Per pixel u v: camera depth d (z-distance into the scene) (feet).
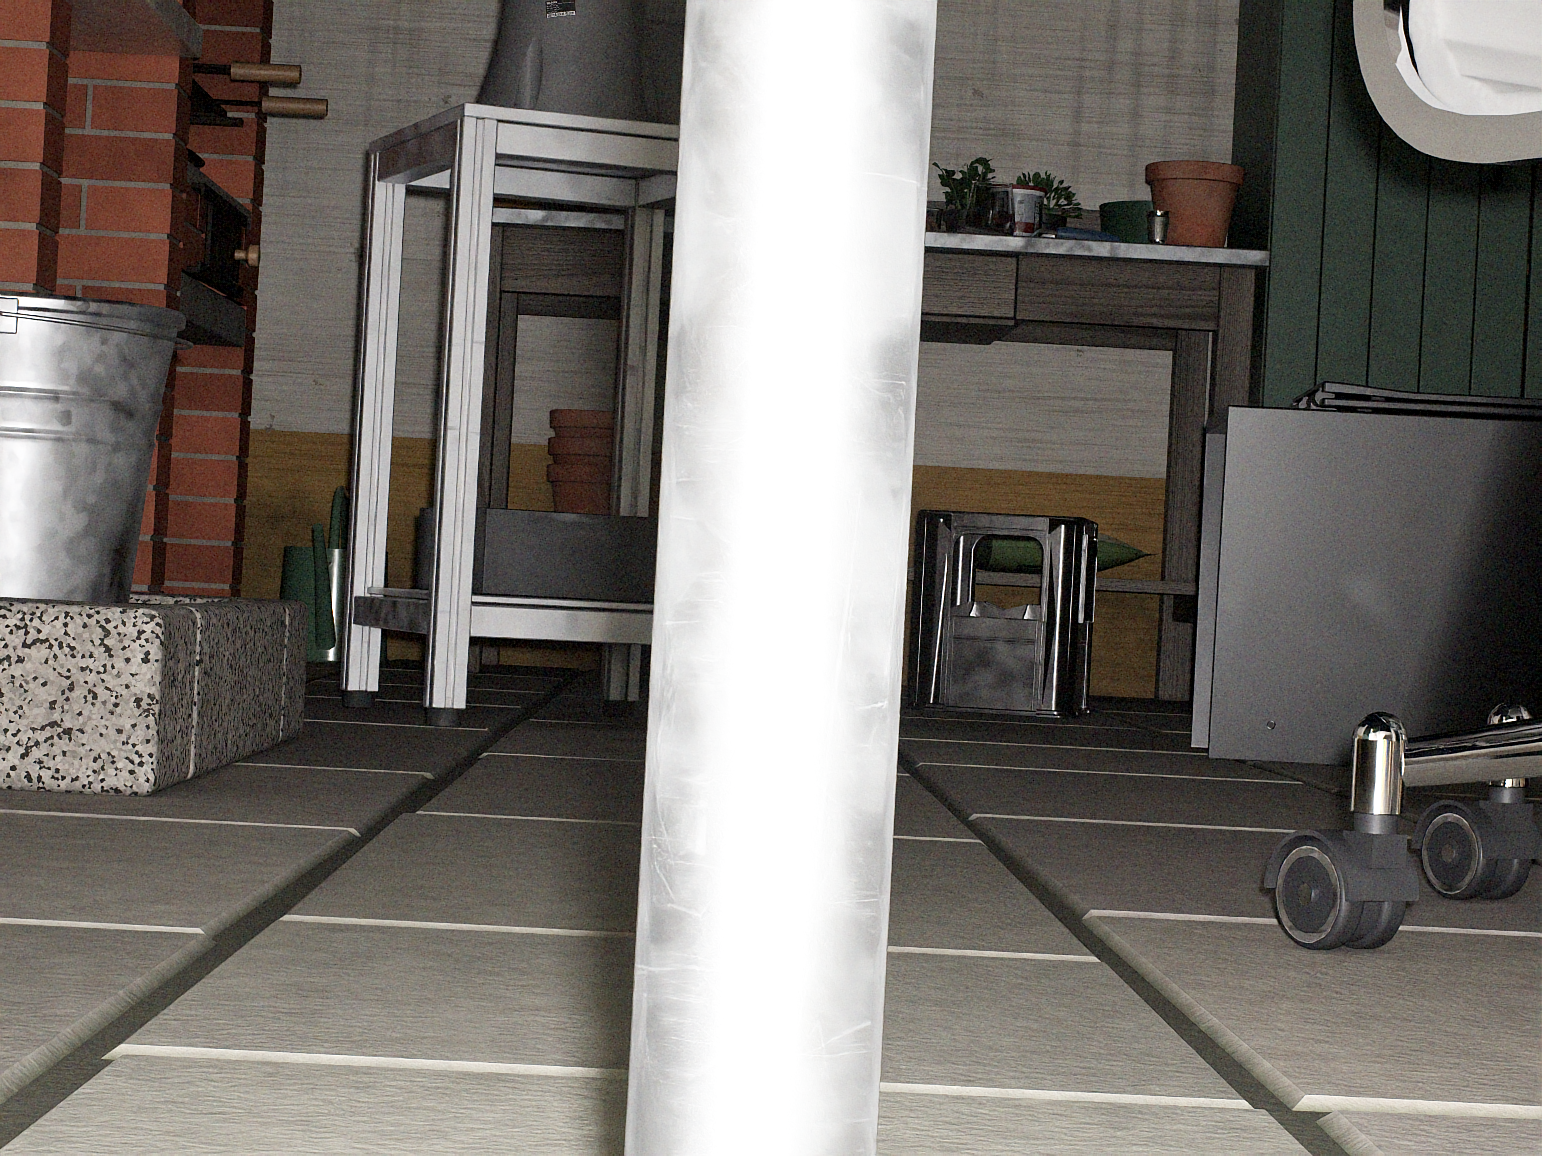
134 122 13.905
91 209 13.899
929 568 16.179
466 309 11.911
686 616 1.969
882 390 1.969
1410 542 12.516
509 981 4.697
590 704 14.651
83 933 4.987
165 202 13.907
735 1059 1.944
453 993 4.532
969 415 20.168
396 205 13.084
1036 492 20.167
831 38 1.947
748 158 1.952
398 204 13.087
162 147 13.908
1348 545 12.530
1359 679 12.553
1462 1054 4.451
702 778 1.954
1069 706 16.056
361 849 6.703
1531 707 12.693
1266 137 18.896
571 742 11.330
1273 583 12.554
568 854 6.843
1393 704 12.550
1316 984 5.201
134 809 7.410
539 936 5.296
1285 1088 4.092
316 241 20.073
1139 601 20.181
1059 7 20.191
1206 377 19.937
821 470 1.948
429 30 20.094
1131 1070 4.128
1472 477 12.490
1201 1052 4.452
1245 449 12.535
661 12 20.130
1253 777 11.410
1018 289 18.327
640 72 12.651
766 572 1.945
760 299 1.949
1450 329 18.614
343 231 20.077
